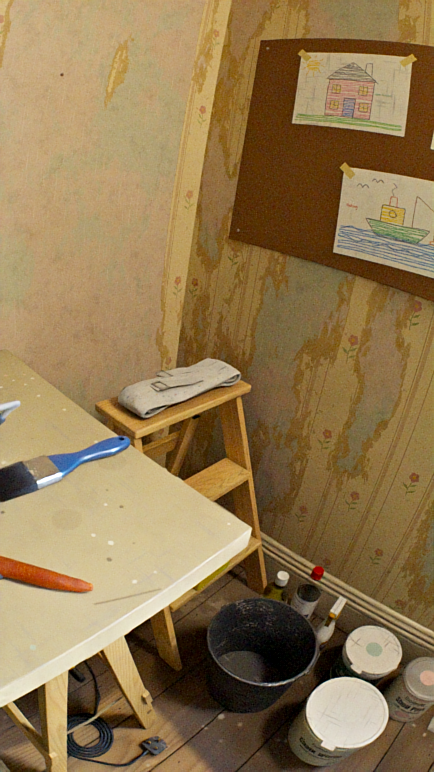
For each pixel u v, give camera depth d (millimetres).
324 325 1106
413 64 747
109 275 1137
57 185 906
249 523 1318
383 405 1051
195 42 976
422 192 846
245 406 1339
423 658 1000
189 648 1158
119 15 776
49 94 774
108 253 1105
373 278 983
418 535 1054
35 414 724
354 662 992
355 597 1217
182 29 923
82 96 836
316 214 1032
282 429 1270
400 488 1065
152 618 1079
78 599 416
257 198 1127
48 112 796
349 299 1044
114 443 660
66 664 359
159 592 447
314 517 1267
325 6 818
